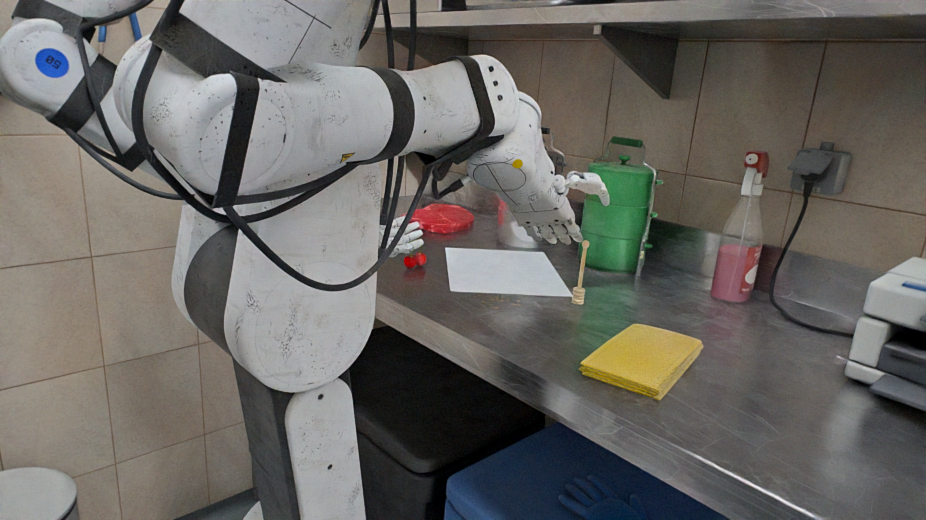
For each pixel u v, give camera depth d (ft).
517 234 4.444
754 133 3.796
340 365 2.165
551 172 2.427
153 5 4.233
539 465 3.920
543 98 4.992
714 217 4.067
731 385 2.560
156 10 4.253
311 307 2.017
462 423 4.337
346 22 1.986
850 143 3.419
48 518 3.830
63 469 4.623
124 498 5.001
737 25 3.059
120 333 4.647
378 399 4.580
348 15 1.978
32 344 4.270
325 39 1.968
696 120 4.061
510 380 2.669
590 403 2.353
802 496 1.873
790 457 2.073
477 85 1.948
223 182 1.333
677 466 2.104
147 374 4.865
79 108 2.131
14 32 1.984
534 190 2.355
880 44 3.248
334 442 2.384
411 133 1.775
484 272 3.830
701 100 4.015
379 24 4.875
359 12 1.996
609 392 2.432
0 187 3.920
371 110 1.622
